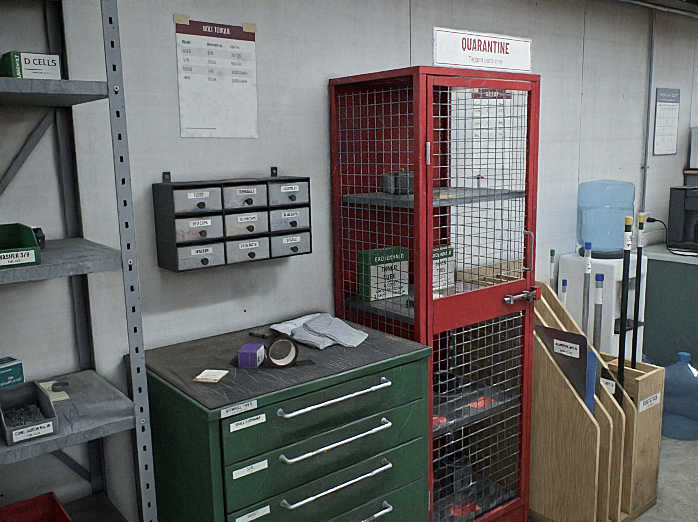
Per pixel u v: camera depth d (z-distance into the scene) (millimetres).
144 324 2076
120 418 1600
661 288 3727
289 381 1769
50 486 1955
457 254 2812
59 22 1802
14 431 1460
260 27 2202
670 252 3740
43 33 1794
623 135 3688
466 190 2571
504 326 2741
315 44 2345
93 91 1458
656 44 3789
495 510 2559
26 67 1449
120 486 2091
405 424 2021
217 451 1626
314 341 2054
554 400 2588
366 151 2526
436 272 2627
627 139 3719
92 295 1963
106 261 1522
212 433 1611
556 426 2596
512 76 2299
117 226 1984
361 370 1875
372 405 1924
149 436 1637
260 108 2239
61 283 1904
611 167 3651
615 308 3415
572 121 3369
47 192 1850
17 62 1436
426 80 2050
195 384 1762
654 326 3787
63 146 1847
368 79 2215
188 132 2086
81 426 1558
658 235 4034
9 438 1457
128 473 2103
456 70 2124
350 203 2508
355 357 1957
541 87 3176
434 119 2731
